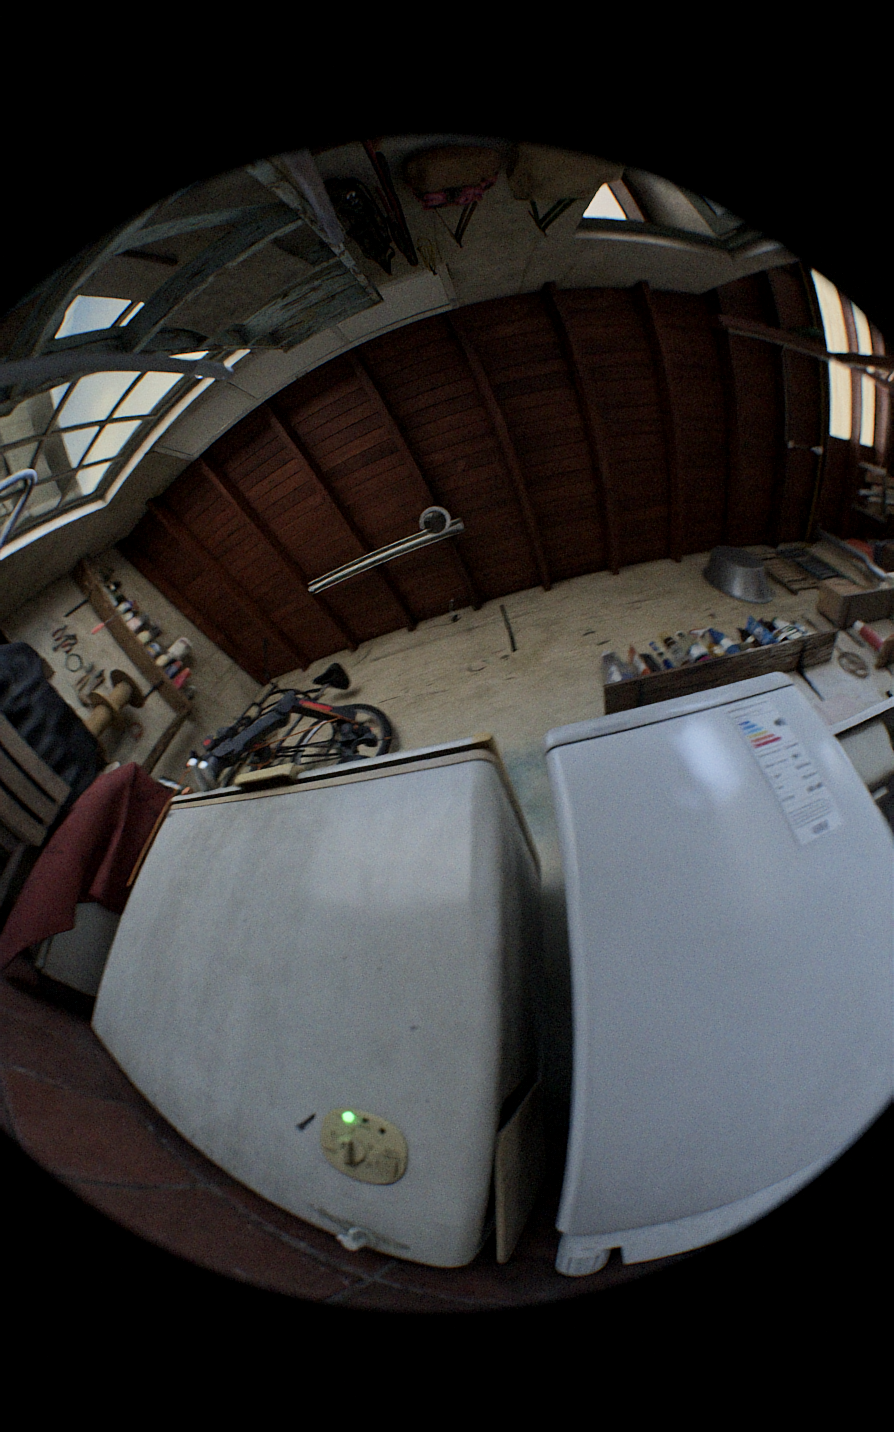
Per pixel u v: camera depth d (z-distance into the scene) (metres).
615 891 0.343
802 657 0.977
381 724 1.860
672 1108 0.121
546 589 2.511
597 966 0.288
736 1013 0.165
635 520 2.026
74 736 1.064
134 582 2.013
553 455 1.701
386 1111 0.206
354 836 0.537
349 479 1.871
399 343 1.088
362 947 0.387
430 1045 0.265
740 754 0.372
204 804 0.805
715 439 1.276
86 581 1.467
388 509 2.088
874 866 0.143
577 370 1.102
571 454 1.676
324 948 0.401
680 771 0.408
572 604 2.237
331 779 0.662
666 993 0.228
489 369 1.234
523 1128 0.240
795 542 1.697
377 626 3.026
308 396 1.329
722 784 0.361
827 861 0.202
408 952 0.363
